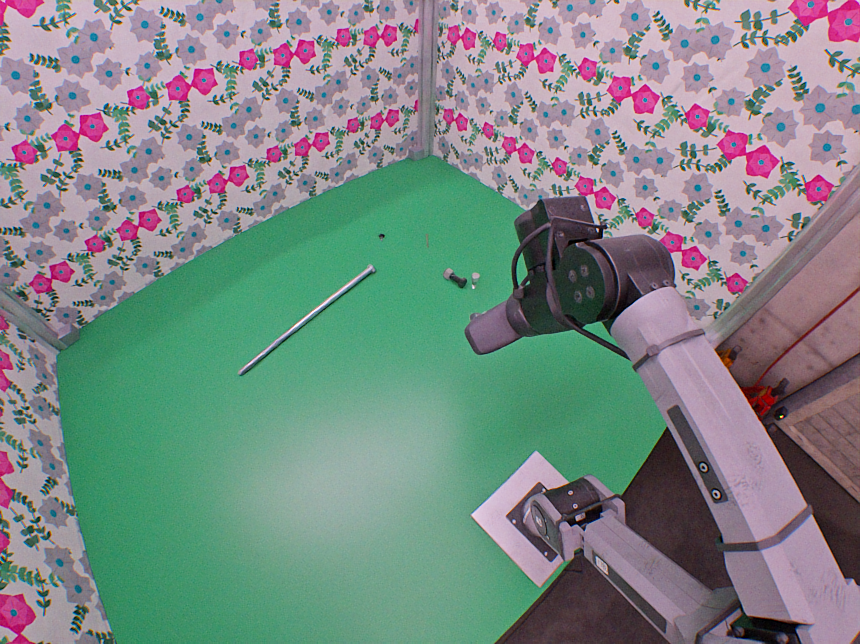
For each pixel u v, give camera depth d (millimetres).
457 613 399
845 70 261
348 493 496
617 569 246
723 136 451
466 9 671
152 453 500
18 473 341
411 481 513
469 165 999
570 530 311
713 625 136
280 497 484
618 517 323
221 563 414
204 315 683
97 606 332
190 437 526
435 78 880
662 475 1261
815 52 279
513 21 613
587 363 647
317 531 459
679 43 418
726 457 143
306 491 493
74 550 362
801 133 351
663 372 179
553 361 649
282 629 370
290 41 602
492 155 907
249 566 417
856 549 952
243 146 699
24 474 351
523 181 877
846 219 332
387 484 508
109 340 631
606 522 303
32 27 285
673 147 533
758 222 475
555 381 623
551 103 678
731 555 134
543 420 578
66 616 274
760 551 117
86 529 404
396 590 416
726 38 360
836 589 94
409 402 592
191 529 437
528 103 722
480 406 592
